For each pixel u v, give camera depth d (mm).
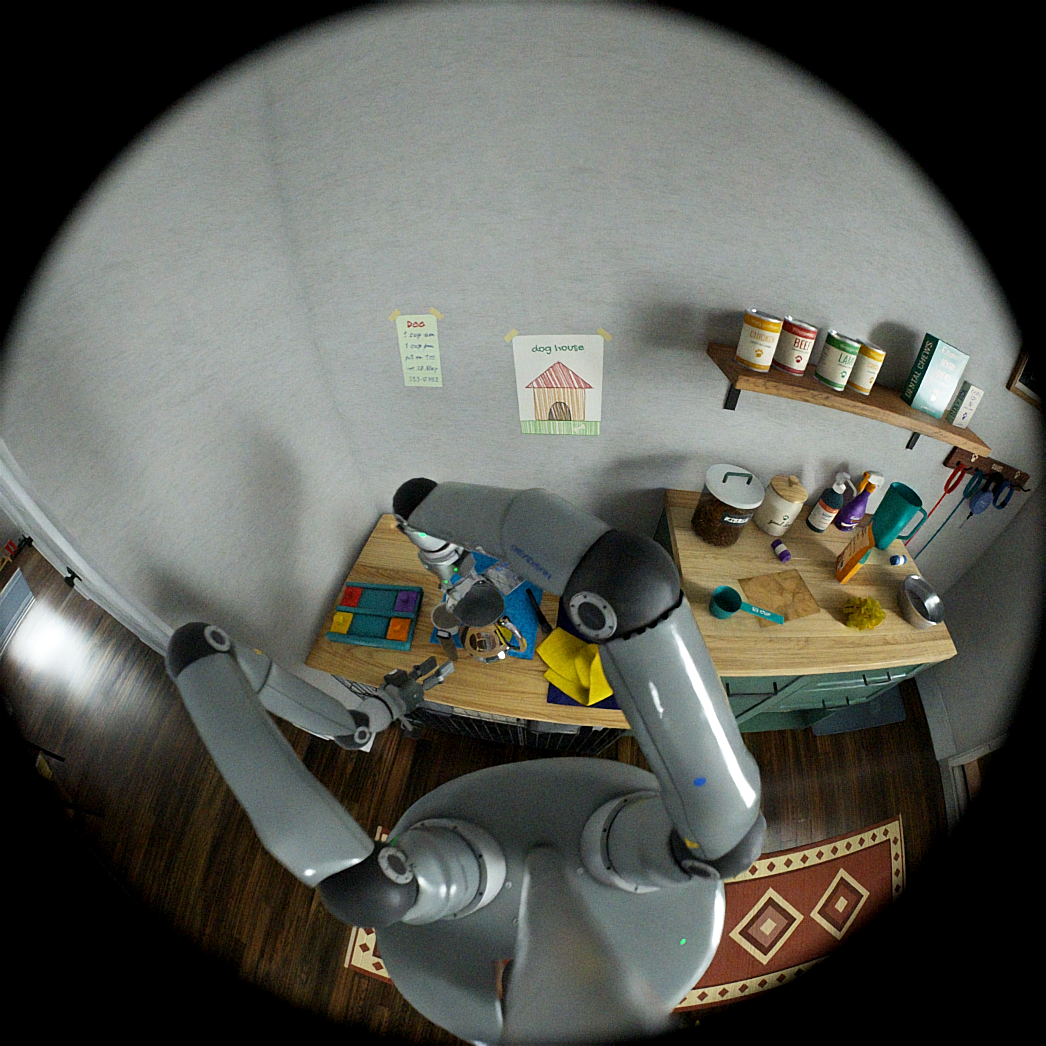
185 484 526
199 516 567
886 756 924
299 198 556
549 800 438
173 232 344
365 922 193
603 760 489
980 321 353
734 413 803
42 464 236
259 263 575
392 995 508
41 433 227
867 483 740
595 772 467
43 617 1538
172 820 853
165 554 487
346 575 1147
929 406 495
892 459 738
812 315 571
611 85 343
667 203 503
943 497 700
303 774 285
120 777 909
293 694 416
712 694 229
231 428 626
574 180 507
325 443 973
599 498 1097
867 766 929
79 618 1600
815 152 317
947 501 748
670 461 951
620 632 234
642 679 231
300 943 610
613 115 391
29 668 1155
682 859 247
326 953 602
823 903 565
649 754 247
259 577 751
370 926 194
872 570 732
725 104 314
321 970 538
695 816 221
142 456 422
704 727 222
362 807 1083
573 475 1052
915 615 569
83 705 1127
